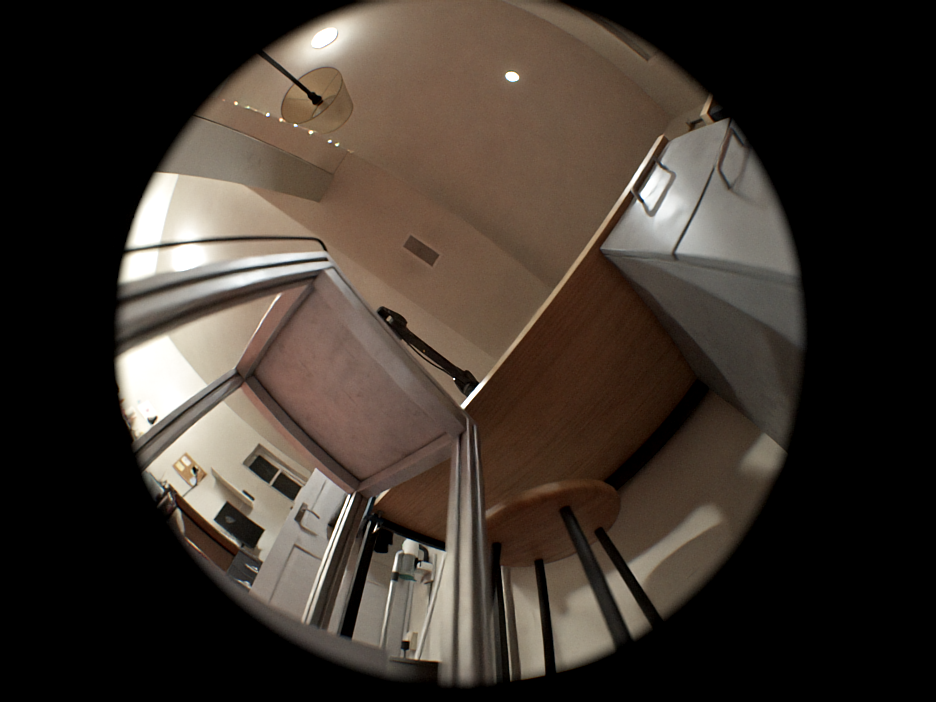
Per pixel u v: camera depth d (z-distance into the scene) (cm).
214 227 190.6
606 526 39.4
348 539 42.4
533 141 175.0
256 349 43.1
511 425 61.2
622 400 59.3
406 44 137.0
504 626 52.0
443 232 176.3
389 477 52.4
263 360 48.1
